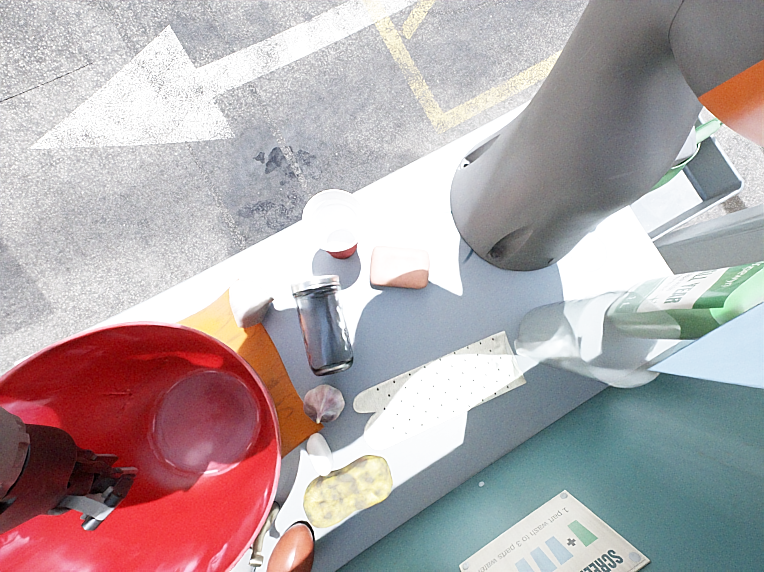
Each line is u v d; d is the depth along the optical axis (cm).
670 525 28.3
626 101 27.6
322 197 39.4
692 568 25.2
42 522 34.5
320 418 41.3
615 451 38.1
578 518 32.5
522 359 50.3
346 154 146.8
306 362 47.4
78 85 139.4
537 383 50.1
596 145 29.9
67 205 135.0
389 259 47.0
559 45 160.4
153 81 141.8
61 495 26.3
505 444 48.9
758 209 80.8
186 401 45.0
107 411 40.4
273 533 45.1
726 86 18.5
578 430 44.8
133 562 35.3
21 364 30.6
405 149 149.4
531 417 49.6
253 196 141.4
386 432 46.9
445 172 51.7
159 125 140.8
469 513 41.2
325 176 145.1
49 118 137.3
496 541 35.0
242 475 43.0
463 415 48.7
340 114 148.2
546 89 31.1
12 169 134.6
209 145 141.6
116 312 133.0
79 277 133.0
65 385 35.4
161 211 137.8
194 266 137.0
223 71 144.9
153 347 38.8
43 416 35.1
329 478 43.4
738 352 17.7
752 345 17.7
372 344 48.5
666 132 29.8
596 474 36.4
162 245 136.7
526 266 49.5
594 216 36.0
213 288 47.2
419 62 153.6
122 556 35.6
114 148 138.4
